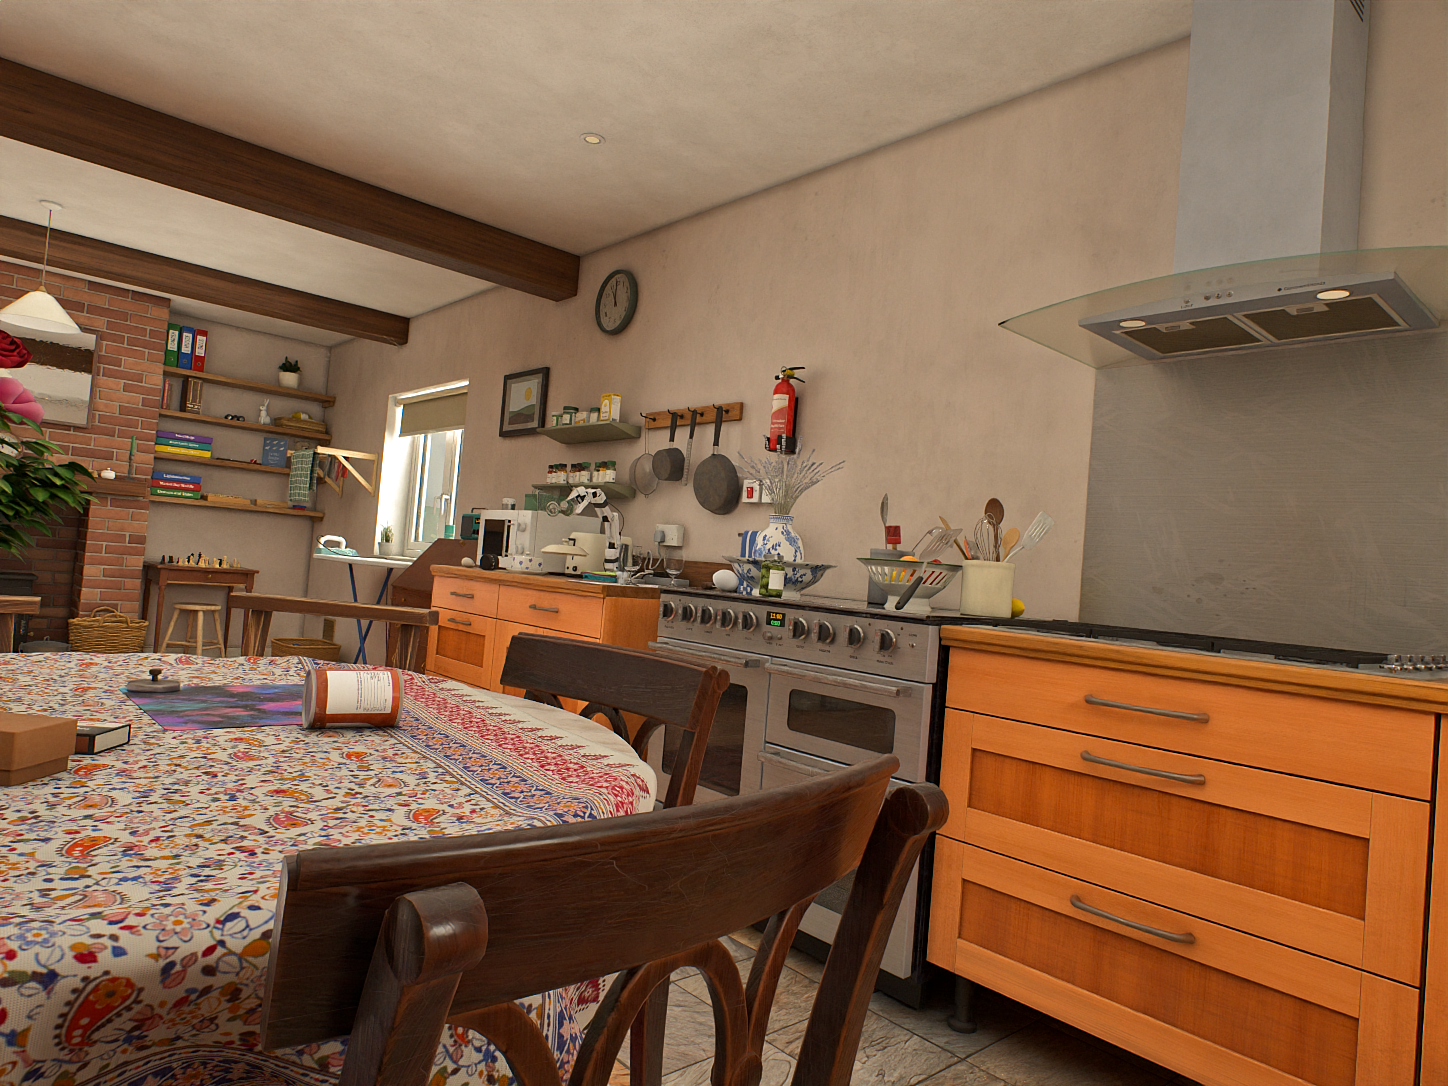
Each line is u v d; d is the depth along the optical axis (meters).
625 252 4.292
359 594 6.383
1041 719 1.911
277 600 1.794
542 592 3.421
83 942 0.509
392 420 6.310
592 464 4.348
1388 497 2.003
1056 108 2.686
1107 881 1.782
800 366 3.377
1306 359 2.144
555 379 4.666
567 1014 0.737
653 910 0.527
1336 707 1.525
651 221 4.038
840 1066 0.699
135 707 1.195
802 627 2.342
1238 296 1.906
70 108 3.184
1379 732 1.479
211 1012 0.555
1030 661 1.940
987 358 2.789
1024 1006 2.218
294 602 1.792
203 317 6.606
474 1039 0.662
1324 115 1.928
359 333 5.948
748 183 3.559
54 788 0.813
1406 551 1.971
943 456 2.877
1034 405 2.659
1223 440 2.264
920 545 2.914
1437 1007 1.396
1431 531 1.941
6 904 0.563
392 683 1.183
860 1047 1.958
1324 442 2.102
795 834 0.617
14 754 0.805
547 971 0.488
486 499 5.110
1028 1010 2.199
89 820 0.735
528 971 0.480
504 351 5.099
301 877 0.393
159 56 2.963
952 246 2.919
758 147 3.251
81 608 5.860
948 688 2.083
